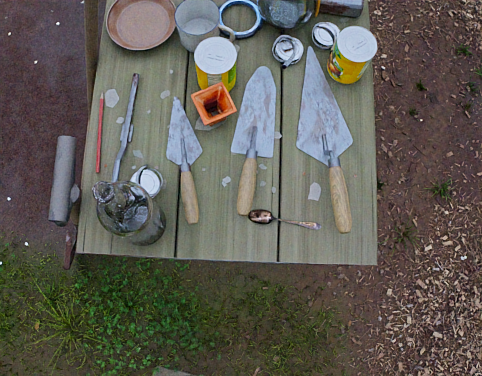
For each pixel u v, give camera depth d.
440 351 1.604
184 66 0.965
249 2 0.984
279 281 1.649
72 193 0.837
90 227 0.898
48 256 1.664
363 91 0.956
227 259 0.887
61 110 1.774
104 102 0.950
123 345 1.604
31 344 1.602
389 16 1.868
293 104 0.949
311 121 0.939
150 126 0.939
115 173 0.881
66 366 1.587
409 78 1.806
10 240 1.674
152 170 0.921
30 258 1.662
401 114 1.775
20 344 1.601
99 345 1.604
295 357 1.599
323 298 1.639
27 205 1.699
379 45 1.841
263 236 0.896
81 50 1.826
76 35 1.839
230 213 0.905
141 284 1.647
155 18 0.984
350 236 0.896
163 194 0.912
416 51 1.822
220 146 0.931
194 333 1.610
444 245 1.669
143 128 0.938
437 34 1.848
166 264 1.661
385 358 1.599
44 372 1.583
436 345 1.608
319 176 0.920
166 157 0.926
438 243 1.683
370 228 0.899
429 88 1.798
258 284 1.648
